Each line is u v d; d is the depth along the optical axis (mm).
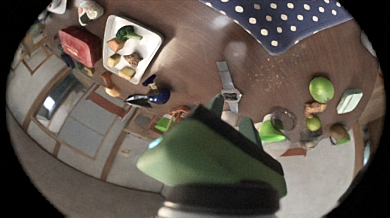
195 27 137
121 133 2179
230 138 60
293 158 905
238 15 89
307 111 203
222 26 125
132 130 1857
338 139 169
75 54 172
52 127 1730
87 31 148
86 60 195
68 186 471
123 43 175
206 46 168
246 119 173
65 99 2172
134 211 799
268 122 273
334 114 179
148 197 1571
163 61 225
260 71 181
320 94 112
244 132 145
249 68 184
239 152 52
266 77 189
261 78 195
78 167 1189
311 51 99
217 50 170
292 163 868
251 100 267
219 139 51
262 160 61
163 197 1809
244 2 69
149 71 267
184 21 130
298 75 152
